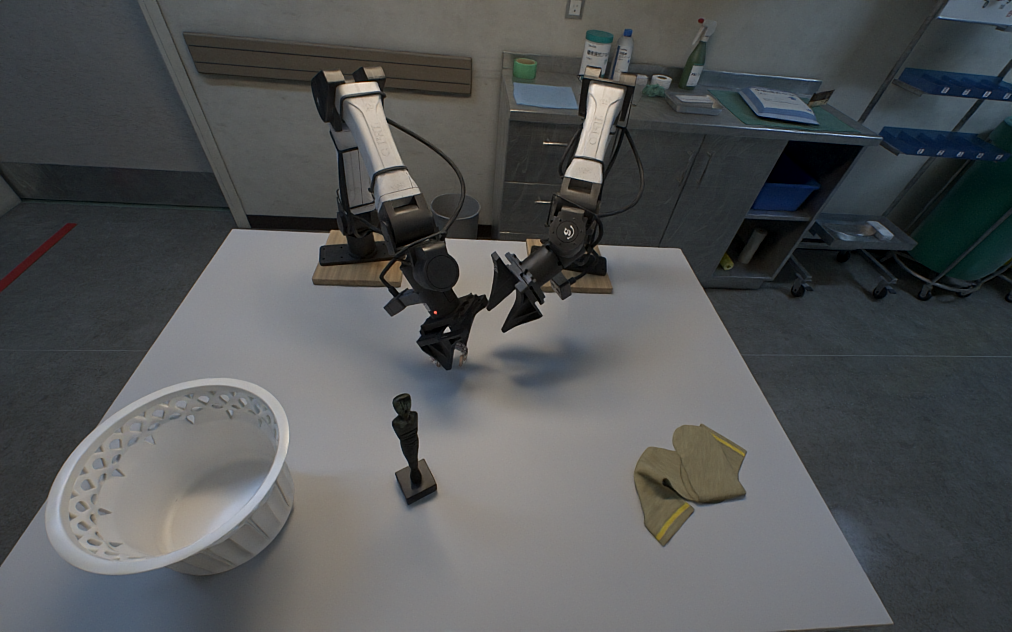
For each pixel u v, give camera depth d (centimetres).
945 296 244.8
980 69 194.5
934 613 128.0
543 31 171.7
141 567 40.9
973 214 211.4
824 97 181.1
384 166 63.0
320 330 86.3
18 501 125.2
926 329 222.1
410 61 173.6
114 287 187.8
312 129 193.1
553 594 57.7
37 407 145.9
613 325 95.5
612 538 63.6
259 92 180.6
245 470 63.7
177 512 58.8
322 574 56.8
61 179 218.2
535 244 111.3
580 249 68.1
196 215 230.0
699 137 160.3
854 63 188.9
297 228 229.4
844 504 149.6
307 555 58.2
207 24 162.3
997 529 148.6
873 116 207.1
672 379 86.2
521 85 164.0
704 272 211.1
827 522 68.5
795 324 214.8
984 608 130.3
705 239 196.0
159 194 227.8
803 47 182.7
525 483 68.2
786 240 209.9
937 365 203.9
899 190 239.4
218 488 61.5
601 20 170.4
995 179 201.8
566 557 61.1
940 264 228.6
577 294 101.8
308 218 225.5
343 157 76.1
